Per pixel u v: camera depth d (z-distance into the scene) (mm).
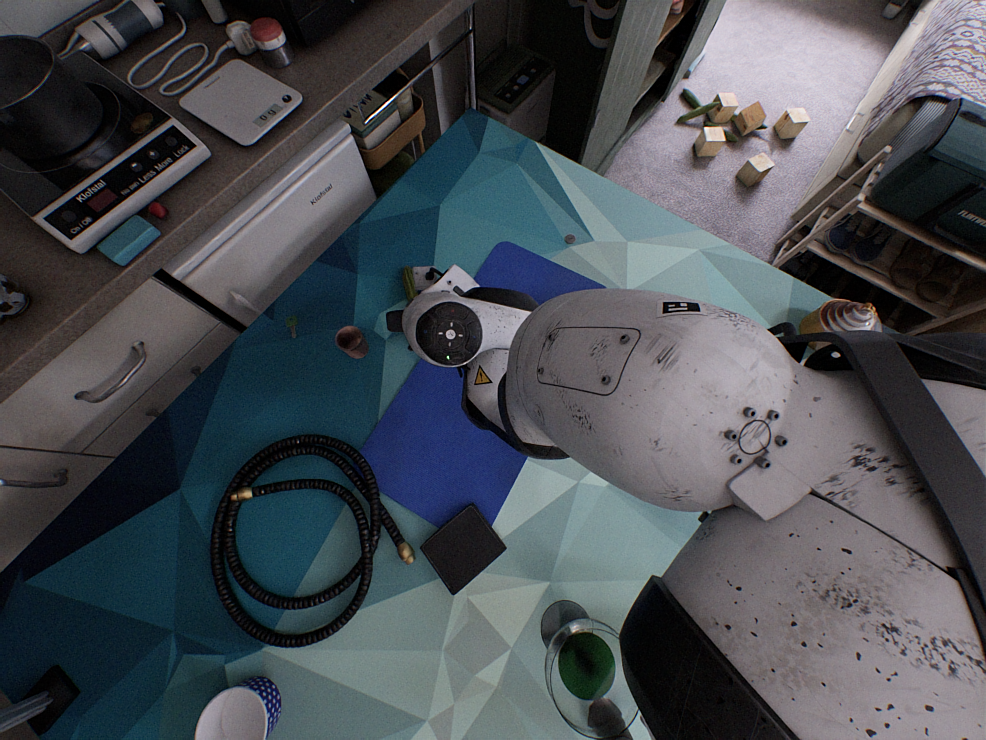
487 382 460
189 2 808
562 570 605
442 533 606
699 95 1992
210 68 779
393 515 633
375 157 1001
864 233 1383
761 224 1730
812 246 1367
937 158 1006
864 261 1311
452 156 881
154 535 627
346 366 718
